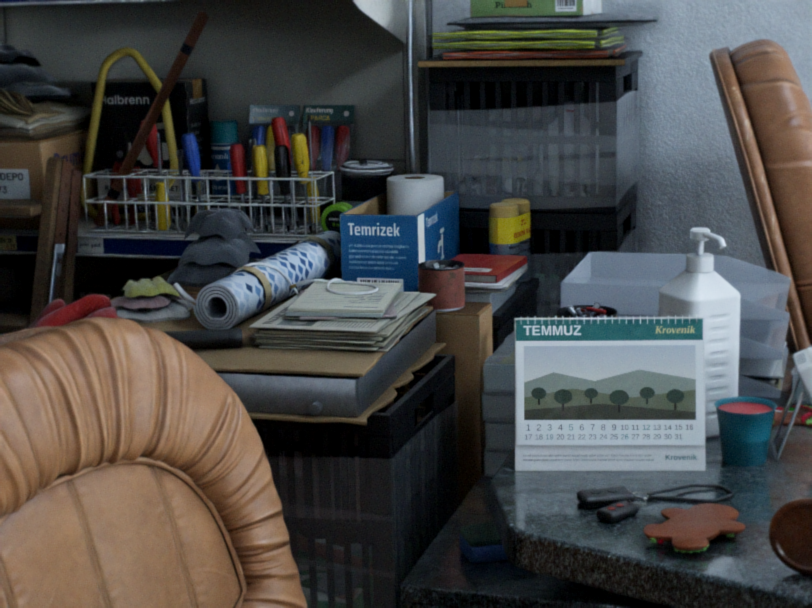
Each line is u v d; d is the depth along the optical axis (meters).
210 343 2.246
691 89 3.093
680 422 1.802
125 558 1.440
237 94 3.253
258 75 3.230
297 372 2.128
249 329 2.384
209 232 2.736
